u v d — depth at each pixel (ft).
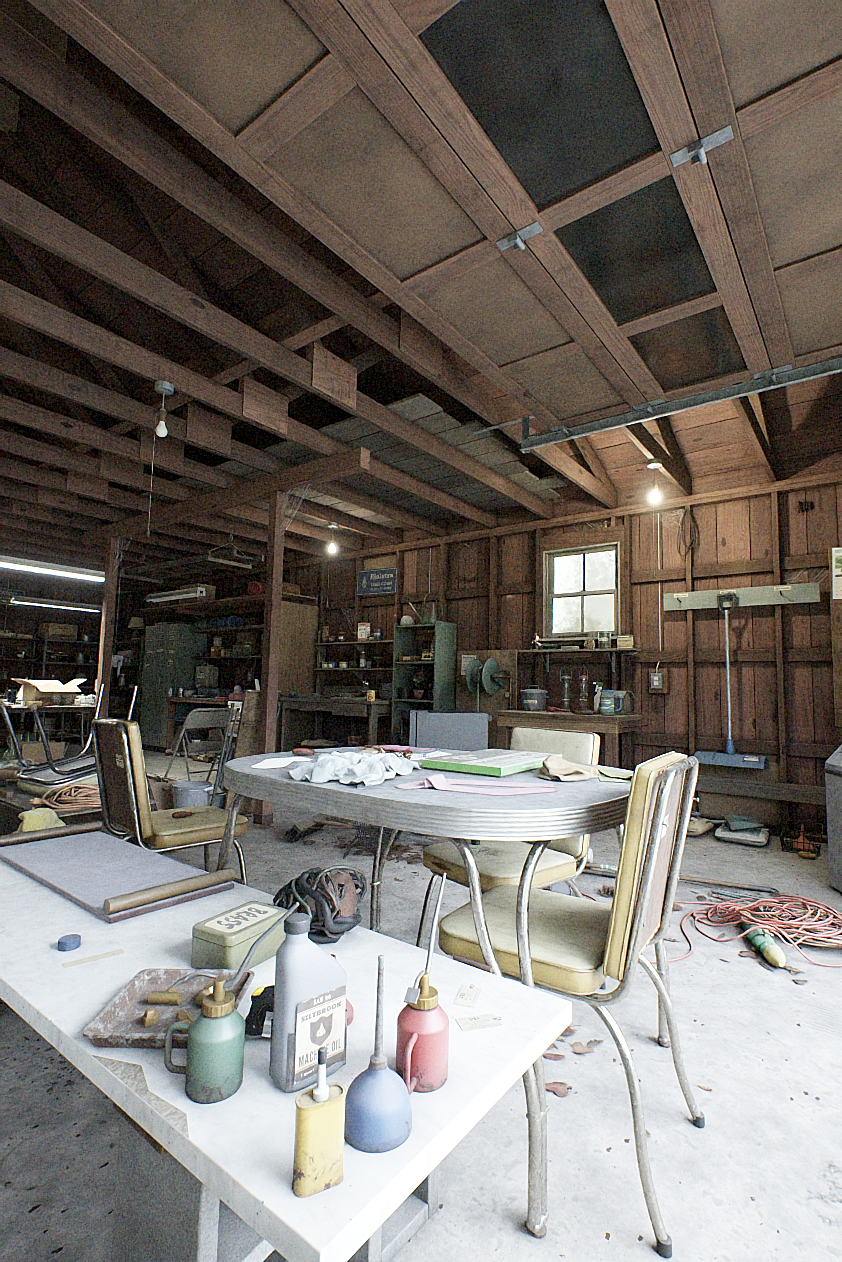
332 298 8.178
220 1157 2.298
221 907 4.853
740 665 14.983
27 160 10.716
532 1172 3.610
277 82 4.701
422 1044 2.702
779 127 4.982
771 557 14.769
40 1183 3.906
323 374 10.719
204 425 13.282
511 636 19.019
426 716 13.410
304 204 5.837
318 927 4.193
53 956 3.932
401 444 14.016
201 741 16.471
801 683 14.170
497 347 8.285
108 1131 4.369
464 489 17.091
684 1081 4.589
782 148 5.173
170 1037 2.743
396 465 15.352
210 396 11.179
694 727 15.284
